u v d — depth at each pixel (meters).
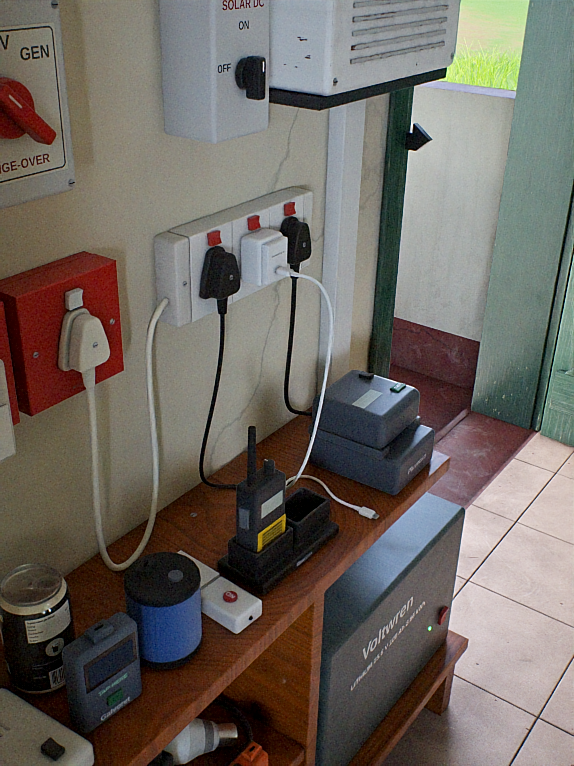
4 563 0.893
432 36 1.071
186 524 1.054
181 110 0.862
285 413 1.268
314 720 1.087
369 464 1.115
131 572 0.840
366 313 1.383
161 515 1.069
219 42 0.816
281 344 1.203
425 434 1.155
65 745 0.736
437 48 1.090
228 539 1.031
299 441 1.227
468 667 1.661
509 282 2.307
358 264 1.314
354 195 1.188
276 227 1.044
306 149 1.113
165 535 1.035
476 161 2.366
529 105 2.103
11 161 0.661
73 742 0.739
